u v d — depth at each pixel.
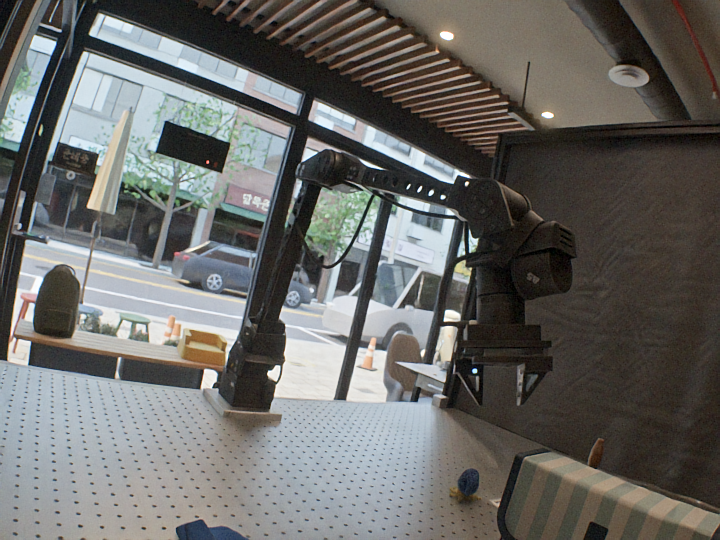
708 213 0.989
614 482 0.442
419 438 1.089
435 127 4.464
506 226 0.509
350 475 0.777
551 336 1.304
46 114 2.452
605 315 1.175
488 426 1.338
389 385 3.356
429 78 3.434
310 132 3.667
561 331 1.281
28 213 2.476
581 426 1.153
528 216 0.488
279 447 0.829
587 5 1.721
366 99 3.949
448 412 1.425
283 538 0.518
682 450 0.912
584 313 1.234
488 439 1.192
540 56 2.758
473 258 0.550
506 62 2.972
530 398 1.306
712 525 0.323
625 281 1.145
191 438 0.751
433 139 4.462
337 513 0.622
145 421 0.756
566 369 1.234
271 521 0.553
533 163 1.478
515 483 0.500
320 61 3.453
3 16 0.640
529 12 2.326
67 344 2.335
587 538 0.405
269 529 0.531
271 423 0.952
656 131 1.092
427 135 4.411
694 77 2.308
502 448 1.127
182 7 2.909
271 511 0.581
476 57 3.023
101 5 2.563
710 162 0.999
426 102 3.799
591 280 1.240
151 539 0.429
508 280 0.509
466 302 1.520
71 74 2.526
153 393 0.915
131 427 0.710
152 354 2.737
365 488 0.734
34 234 2.300
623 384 1.092
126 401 0.818
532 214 0.488
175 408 0.871
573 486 0.440
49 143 2.508
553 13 2.261
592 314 1.213
